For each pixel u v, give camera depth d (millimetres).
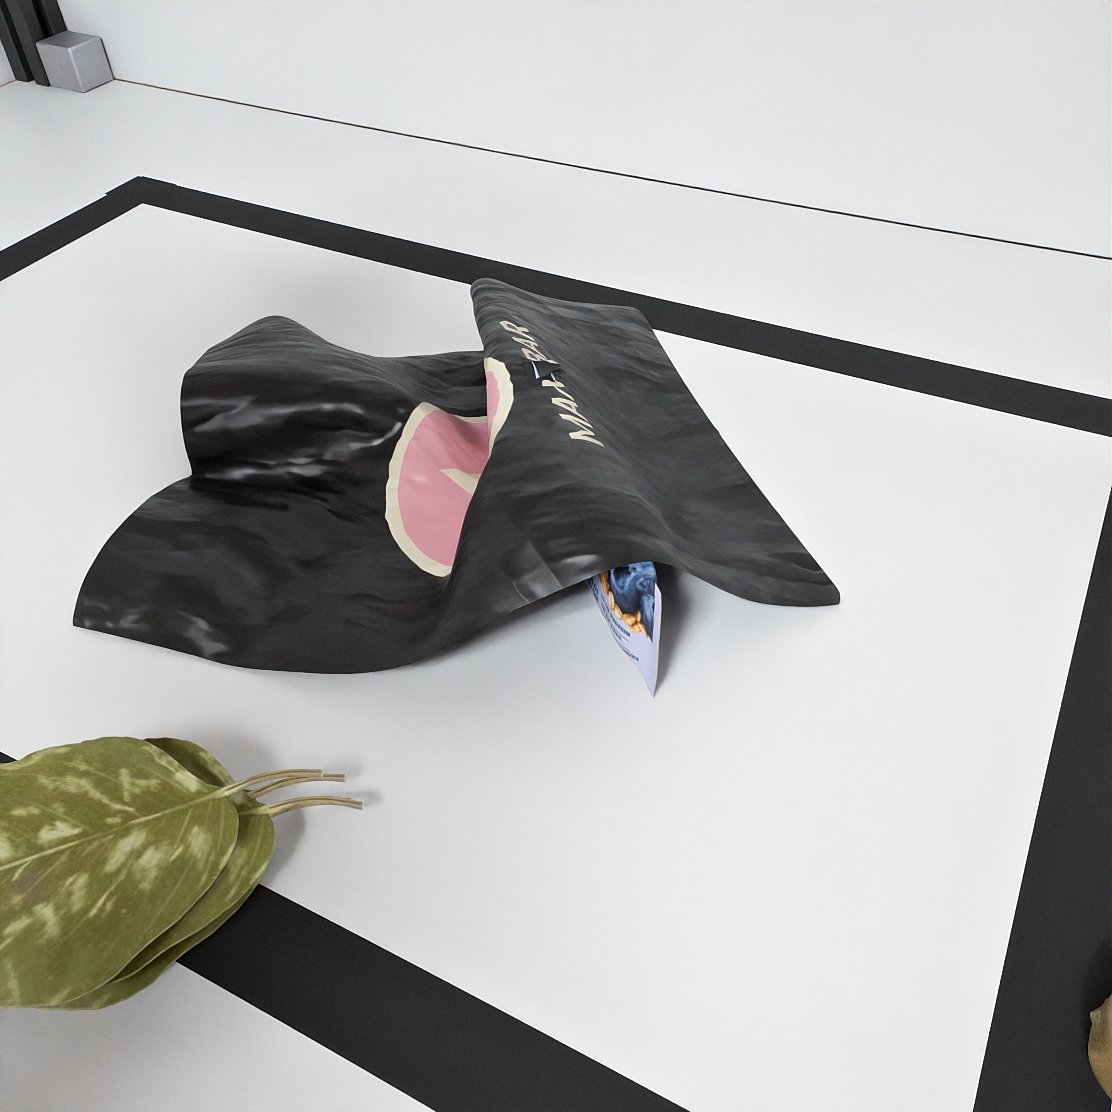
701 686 421
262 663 432
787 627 442
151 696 428
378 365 551
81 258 707
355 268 685
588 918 351
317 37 826
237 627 447
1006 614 443
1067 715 404
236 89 895
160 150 835
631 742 402
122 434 560
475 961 342
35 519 512
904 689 416
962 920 346
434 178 781
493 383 481
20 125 880
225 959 345
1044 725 401
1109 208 639
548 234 710
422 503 498
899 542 478
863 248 679
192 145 840
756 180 729
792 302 634
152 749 355
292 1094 315
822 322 616
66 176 803
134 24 904
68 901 321
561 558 399
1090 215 646
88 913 320
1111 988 329
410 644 417
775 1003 328
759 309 630
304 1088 316
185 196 772
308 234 722
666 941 344
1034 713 406
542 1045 322
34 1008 337
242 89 892
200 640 440
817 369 581
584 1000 331
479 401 567
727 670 426
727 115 711
